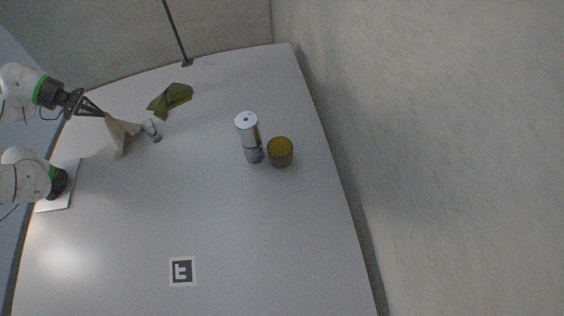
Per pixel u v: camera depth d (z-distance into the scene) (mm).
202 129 786
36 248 551
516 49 131
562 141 108
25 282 483
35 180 449
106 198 657
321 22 676
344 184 782
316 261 553
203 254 568
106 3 1534
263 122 789
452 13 191
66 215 622
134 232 597
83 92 563
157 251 570
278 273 541
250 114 573
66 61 1873
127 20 1770
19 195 403
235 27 2192
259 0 1958
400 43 313
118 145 696
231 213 627
